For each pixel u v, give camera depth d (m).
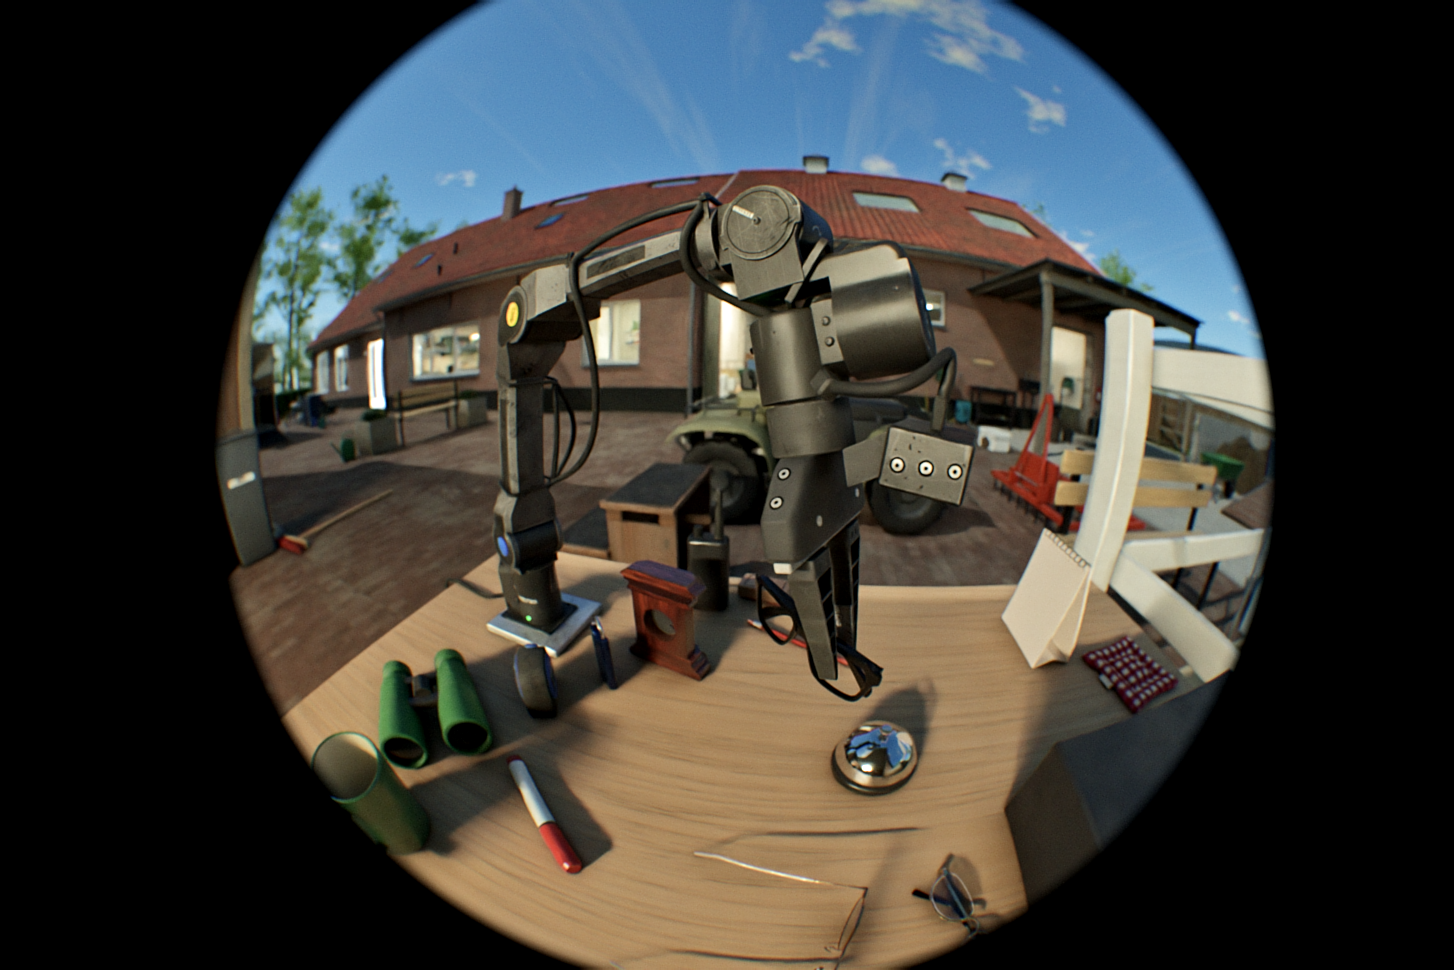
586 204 13.144
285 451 4.292
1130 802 0.108
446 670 0.329
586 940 0.118
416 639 0.416
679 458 4.570
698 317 7.676
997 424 8.425
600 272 0.305
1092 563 0.797
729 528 2.763
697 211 0.237
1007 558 2.245
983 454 5.291
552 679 0.372
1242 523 2.129
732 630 0.550
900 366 0.210
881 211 9.114
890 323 0.195
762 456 3.055
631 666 0.460
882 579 2.104
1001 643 0.477
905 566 2.237
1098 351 7.479
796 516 0.208
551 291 0.330
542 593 0.488
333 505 2.441
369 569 1.678
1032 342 7.817
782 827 0.250
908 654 0.485
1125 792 0.119
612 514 1.464
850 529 0.277
